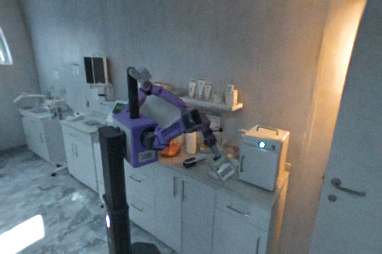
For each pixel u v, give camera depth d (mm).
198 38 1889
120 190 1284
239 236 1471
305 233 1712
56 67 3562
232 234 1503
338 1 1291
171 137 1065
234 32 1691
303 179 1629
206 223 1628
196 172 1611
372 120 1158
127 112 1457
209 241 1650
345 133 1232
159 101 2344
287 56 1510
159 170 1819
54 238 2154
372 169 1209
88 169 2716
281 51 1525
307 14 1389
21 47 3827
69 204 2624
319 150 1522
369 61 1110
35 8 3495
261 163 1389
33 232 2233
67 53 3257
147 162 1279
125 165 2103
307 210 1663
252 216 1375
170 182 1769
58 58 3455
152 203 1977
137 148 1214
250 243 1430
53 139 3386
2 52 3765
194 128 989
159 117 2400
